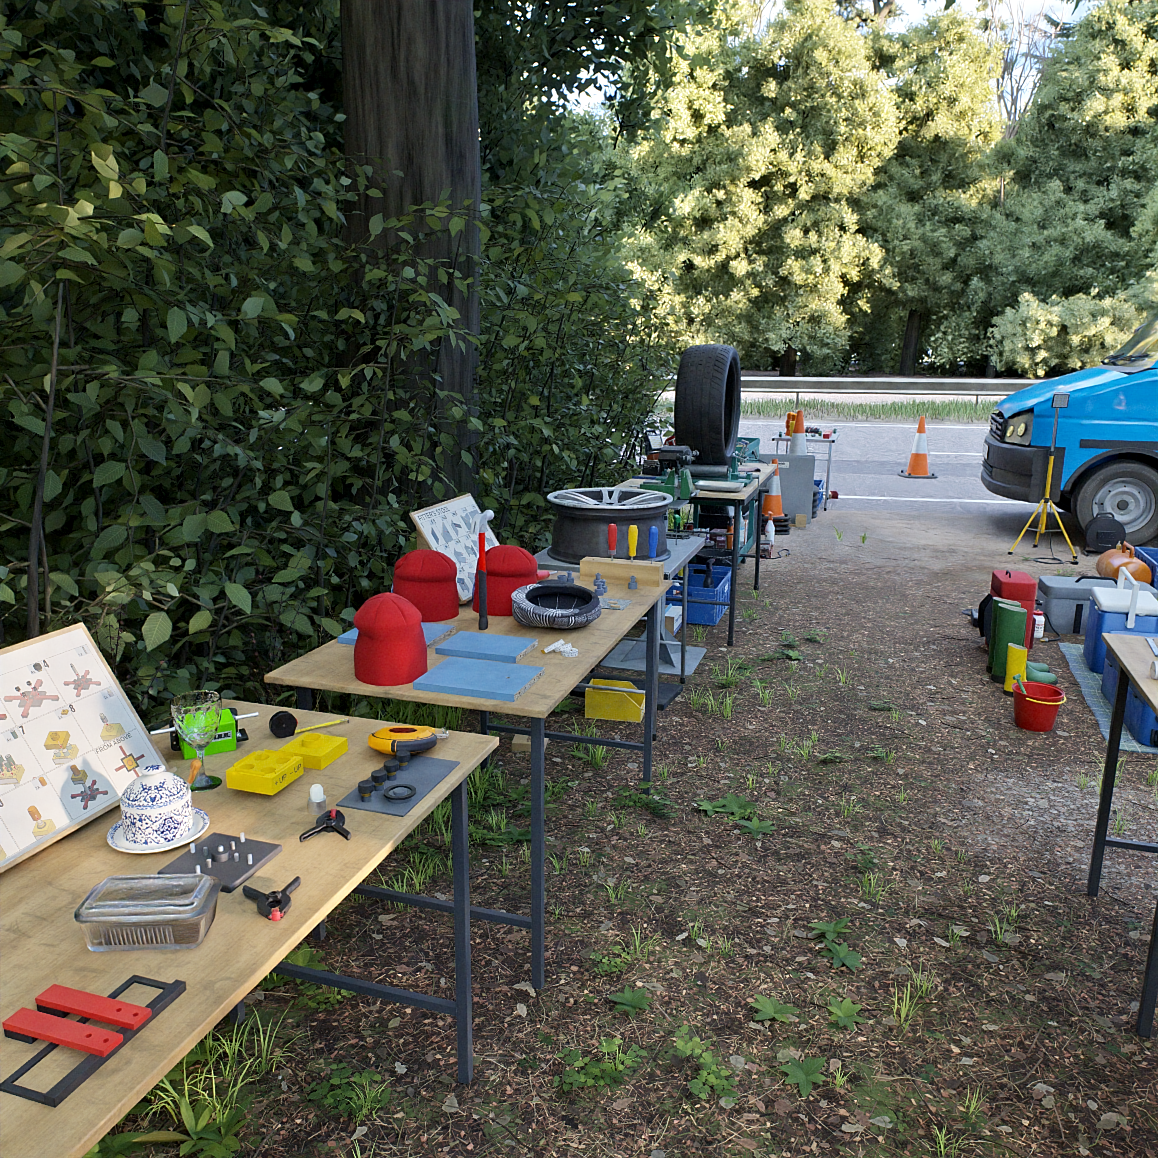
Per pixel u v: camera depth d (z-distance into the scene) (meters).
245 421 3.827
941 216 33.218
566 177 8.176
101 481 2.553
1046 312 29.051
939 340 34.569
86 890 1.394
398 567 2.779
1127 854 3.005
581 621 2.643
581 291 5.271
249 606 2.517
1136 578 6.084
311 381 3.303
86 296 3.210
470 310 4.483
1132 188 32.909
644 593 3.114
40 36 5.639
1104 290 32.997
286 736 1.945
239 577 2.991
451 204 4.291
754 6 38.861
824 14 31.984
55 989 1.149
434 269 4.306
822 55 30.860
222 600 3.105
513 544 4.261
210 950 1.257
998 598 4.657
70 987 1.183
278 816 1.618
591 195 11.315
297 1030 2.206
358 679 2.281
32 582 2.102
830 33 30.935
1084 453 7.556
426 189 4.199
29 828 1.480
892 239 32.422
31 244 2.458
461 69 4.180
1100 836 2.734
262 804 1.660
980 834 3.122
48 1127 0.971
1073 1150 1.888
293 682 2.290
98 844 1.523
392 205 4.220
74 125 2.706
